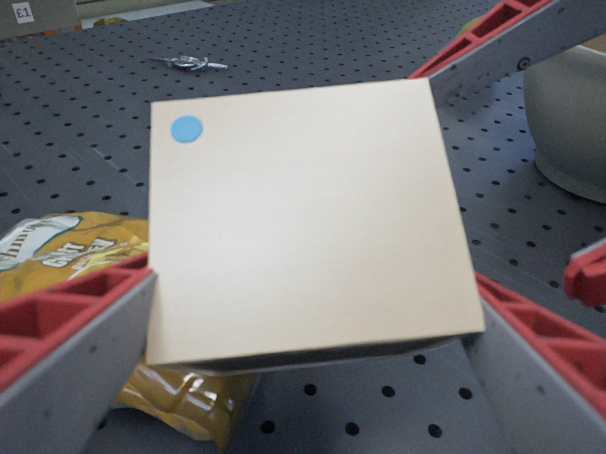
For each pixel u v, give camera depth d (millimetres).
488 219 306
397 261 88
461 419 194
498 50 129
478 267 269
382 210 92
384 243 90
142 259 96
